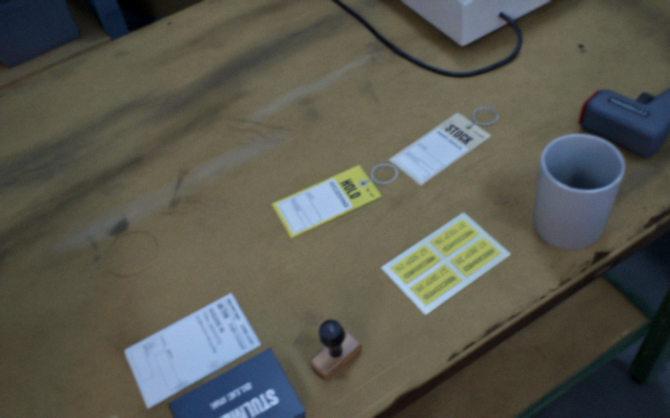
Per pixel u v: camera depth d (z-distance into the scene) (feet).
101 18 7.639
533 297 2.309
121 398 2.252
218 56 3.365
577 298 4.563
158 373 2.290
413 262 2.449
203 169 2.880
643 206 2.493
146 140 3.038
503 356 4.363
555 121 2.816
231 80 3.234
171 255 2.608
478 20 3.059
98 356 2.363
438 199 2.627
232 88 3.196
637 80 2.912
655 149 2.573
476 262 2.418
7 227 2.802
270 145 2.924
